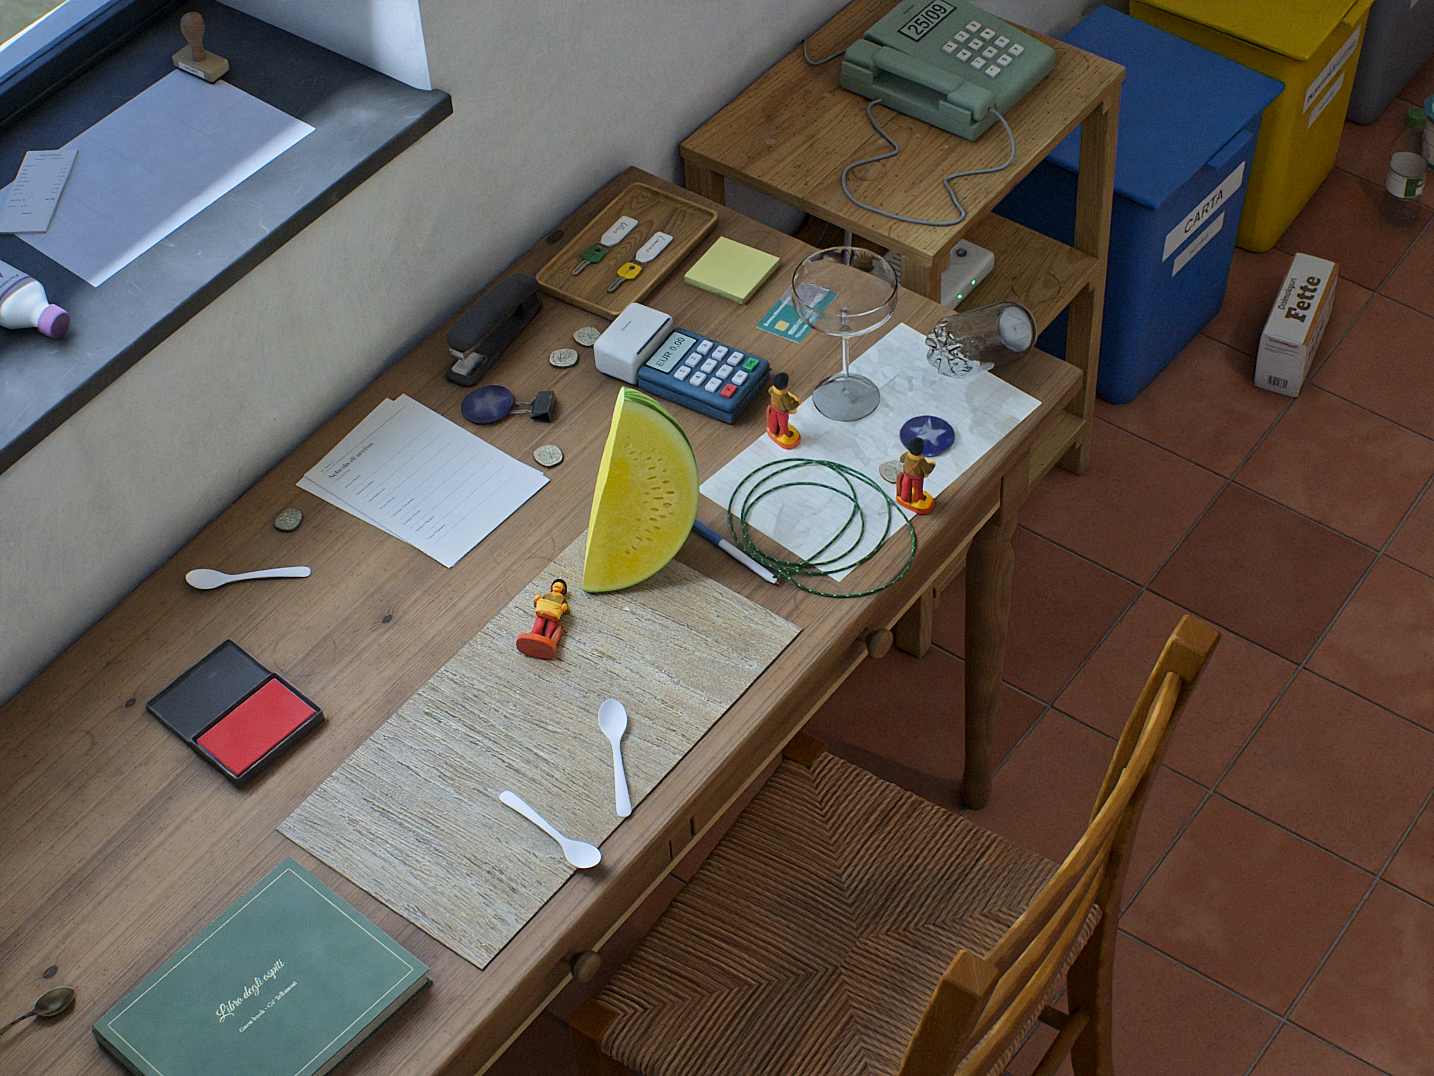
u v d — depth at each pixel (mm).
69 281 2187
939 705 3085
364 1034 1908
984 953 2280
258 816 2077
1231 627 3155
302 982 1928
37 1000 1933
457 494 2344
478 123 2448
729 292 2526
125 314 2150
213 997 1918
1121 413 3448
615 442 2164
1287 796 2956
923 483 2283
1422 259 3667
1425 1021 2710
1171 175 3146
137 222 2243
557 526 2312
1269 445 3391
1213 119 3231
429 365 2480
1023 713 3070
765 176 2724
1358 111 3888
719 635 2205
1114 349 3373
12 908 2010
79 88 2408
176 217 2246
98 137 2344
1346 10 3416
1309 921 2822
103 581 2249
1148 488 3341
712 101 2815
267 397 2349
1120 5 3716
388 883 2021
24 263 2210
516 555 2287
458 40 2358
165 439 2240
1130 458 3383
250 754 2109
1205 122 3226
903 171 2722
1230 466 3364
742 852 2380
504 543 2299
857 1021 2233
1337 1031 2709
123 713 2164
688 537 2295
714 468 2359
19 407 2068
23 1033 1918
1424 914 2818
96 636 2232
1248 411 3441
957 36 2821
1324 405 3444
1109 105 2870
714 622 2217
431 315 2529
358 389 2476
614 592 2247
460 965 1963
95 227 2242
